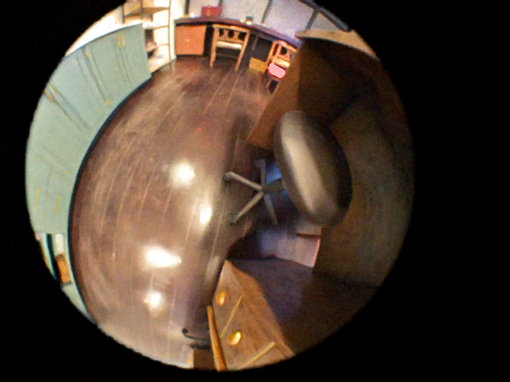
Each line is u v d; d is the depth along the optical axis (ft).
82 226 1.106
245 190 2.163
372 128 0.373
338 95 0.725
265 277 0.939
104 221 1.406
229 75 3.866
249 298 0.535
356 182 0.692
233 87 3.433
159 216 1.745
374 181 0.398
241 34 3.070
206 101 2.883
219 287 1.186
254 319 0.298
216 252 1.694
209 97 2.977
